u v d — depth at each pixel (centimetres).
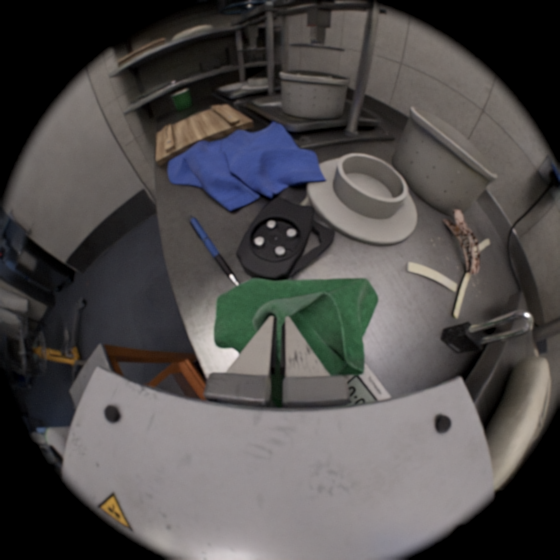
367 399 16.2
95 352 30.7
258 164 24.6
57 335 93.2
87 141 39.6
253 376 6.2
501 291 22.1
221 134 33.4
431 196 25.6
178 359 72.3
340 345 16.3
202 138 31.9
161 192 28.3
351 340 18.5
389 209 22.3
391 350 19.9
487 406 9.9
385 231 23.7
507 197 19.8
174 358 68.5
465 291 22.2
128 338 100.6
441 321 20.8
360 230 23.6
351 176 27.2
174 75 44.4
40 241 49.1
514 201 17.8
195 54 35.8
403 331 20.6
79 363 80.3
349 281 22.1
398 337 20.3
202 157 25.1
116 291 111.6
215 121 35.0
